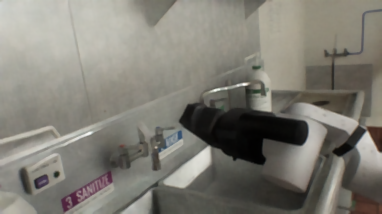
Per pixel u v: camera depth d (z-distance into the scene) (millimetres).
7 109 788
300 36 3441
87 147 969
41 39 858
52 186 871
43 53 865
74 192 934
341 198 1968
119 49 1110
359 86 3390
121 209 997
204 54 1632
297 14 3282
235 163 1435
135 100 1193
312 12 3453
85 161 964
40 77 860
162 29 1318
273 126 412
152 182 1156
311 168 423
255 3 1988
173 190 1079
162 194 1102
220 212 982
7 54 783
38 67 854
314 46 3537
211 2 1673
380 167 396
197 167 1377
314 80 3623
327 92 2123
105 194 1040
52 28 885
